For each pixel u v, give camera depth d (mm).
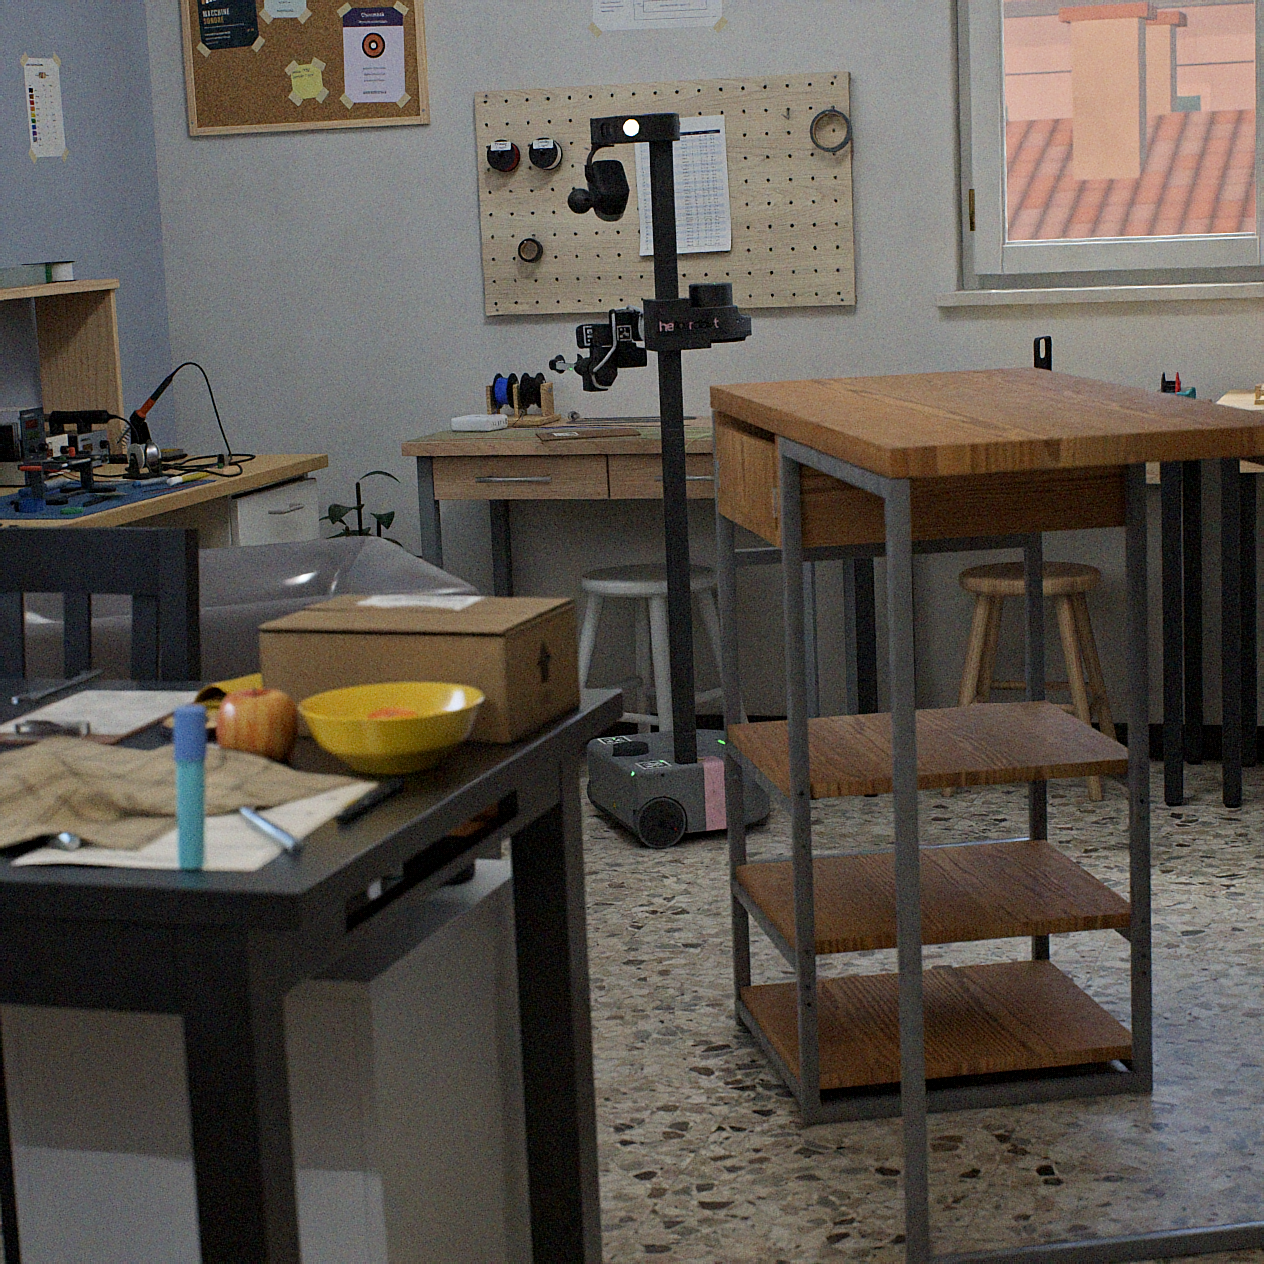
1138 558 3597
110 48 6063
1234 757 5295
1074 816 5307
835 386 3828
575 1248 2817
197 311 6315
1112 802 5408
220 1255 2094
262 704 2448
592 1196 2839
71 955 2089
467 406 6147
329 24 6074
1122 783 3694
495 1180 2814
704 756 5260
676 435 5096
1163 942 4430
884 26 5702
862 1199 3383
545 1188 2816
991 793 5532
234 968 2045
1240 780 5308
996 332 5743
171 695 2816
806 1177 3465
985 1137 3579
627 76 5894
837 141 5750
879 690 5963
